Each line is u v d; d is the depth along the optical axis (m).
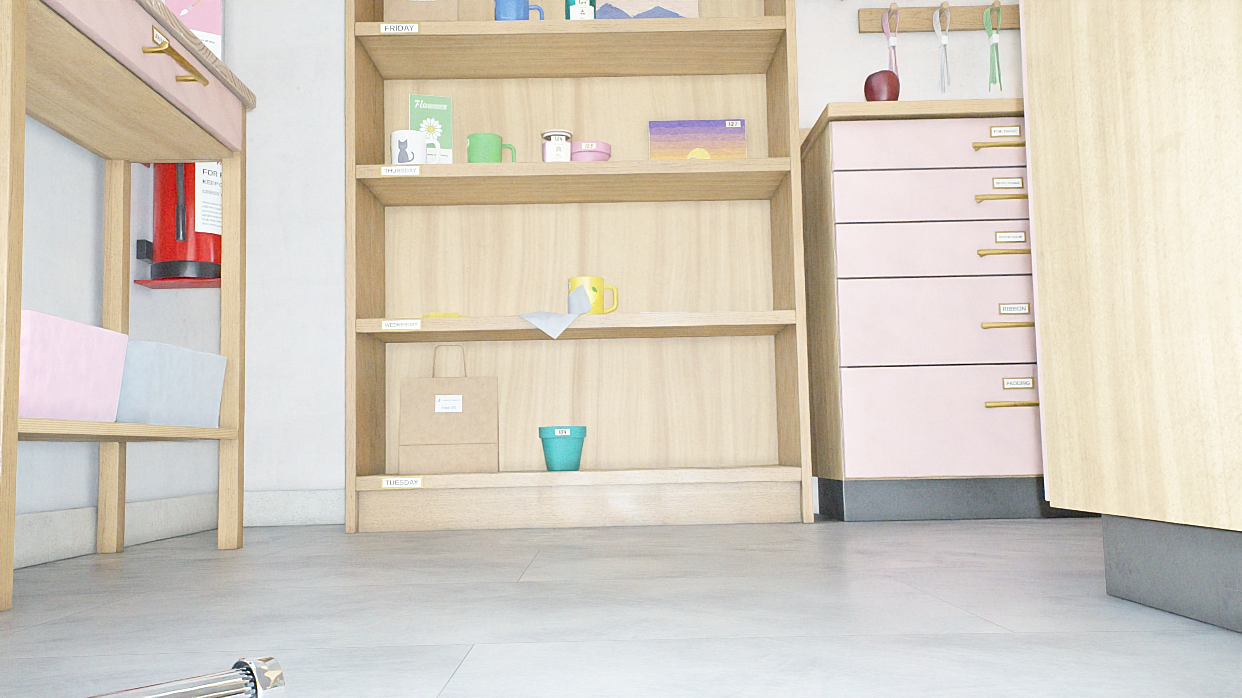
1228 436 0.917
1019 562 1.553
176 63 1.819
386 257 2.797
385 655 0.930
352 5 2.516
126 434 1.614
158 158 2.125
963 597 1.208
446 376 2.771
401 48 2.618
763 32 2.564
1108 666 0.829
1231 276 0.908
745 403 2.773
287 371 2.793
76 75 1.666
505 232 2.805
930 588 1.288
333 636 1.035
